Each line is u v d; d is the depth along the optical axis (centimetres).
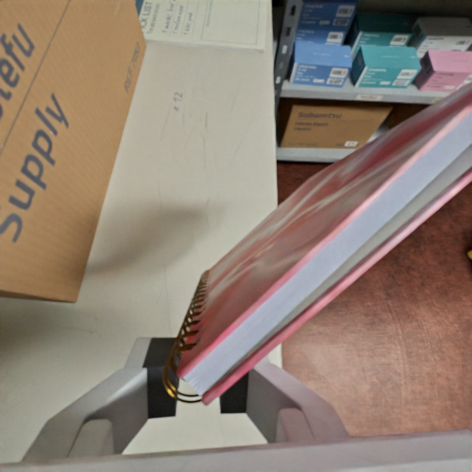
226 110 36.7
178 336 7.4
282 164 140.4
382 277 121.5
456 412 104.2
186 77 38.5
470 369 109.6
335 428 5.8
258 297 5.7
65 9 21.9
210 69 39.2
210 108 36.7
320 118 110.2
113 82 30.9
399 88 93.5
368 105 104.9
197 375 5.7
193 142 34.7
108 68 29.6
